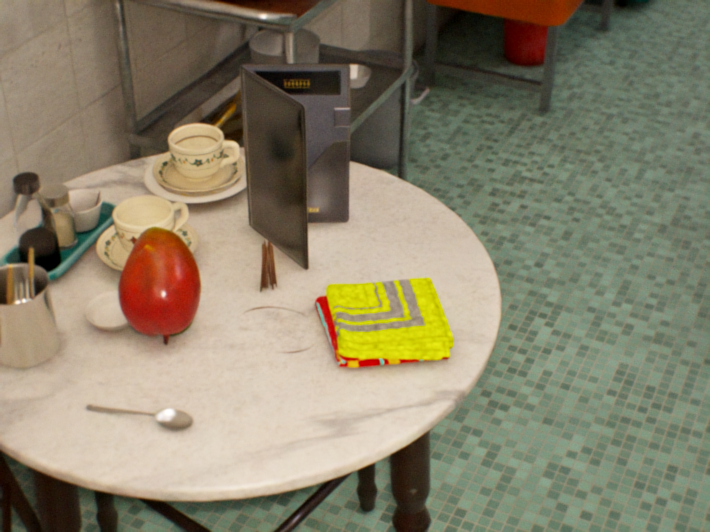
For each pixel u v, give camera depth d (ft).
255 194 5.140
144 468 4.008
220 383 4.392
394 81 8.515
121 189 5.590
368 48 11.499
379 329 4.518
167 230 4.538
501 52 12.845
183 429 4.176
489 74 11.682
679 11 13.922
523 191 10.317
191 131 5.580
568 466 7.427
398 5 11.944
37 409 4.259
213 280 4.958
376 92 8.359
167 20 8.000
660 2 14.160
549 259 9.415
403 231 5.292
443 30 13.351
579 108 11.703
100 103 7.524
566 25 13.512
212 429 4.178
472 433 7.683
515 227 9.816
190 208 5.447
